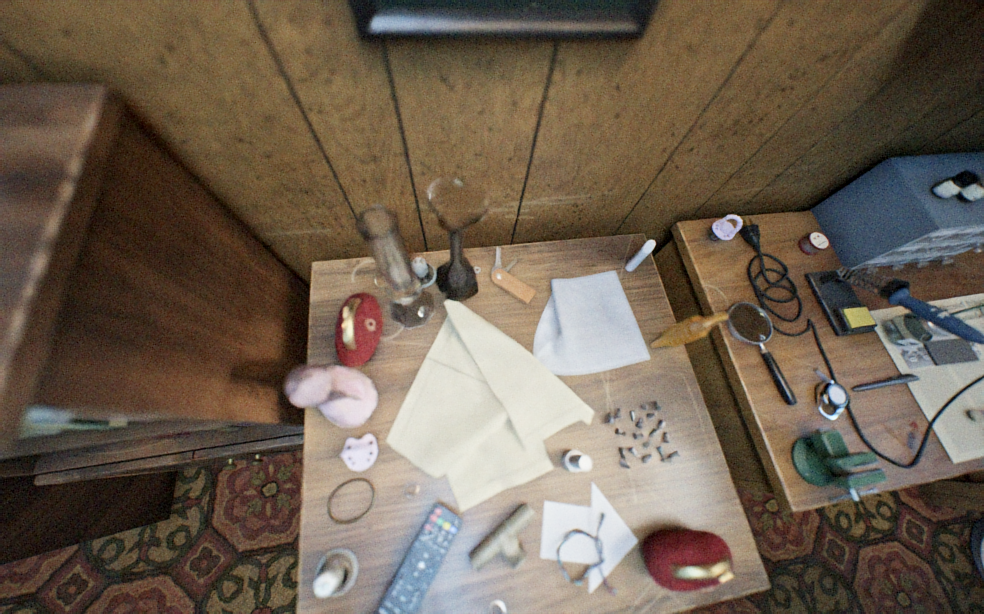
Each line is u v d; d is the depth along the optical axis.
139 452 0.715
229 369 0.441
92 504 0.838
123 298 0.309
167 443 0.726
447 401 0.527
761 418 0.555
